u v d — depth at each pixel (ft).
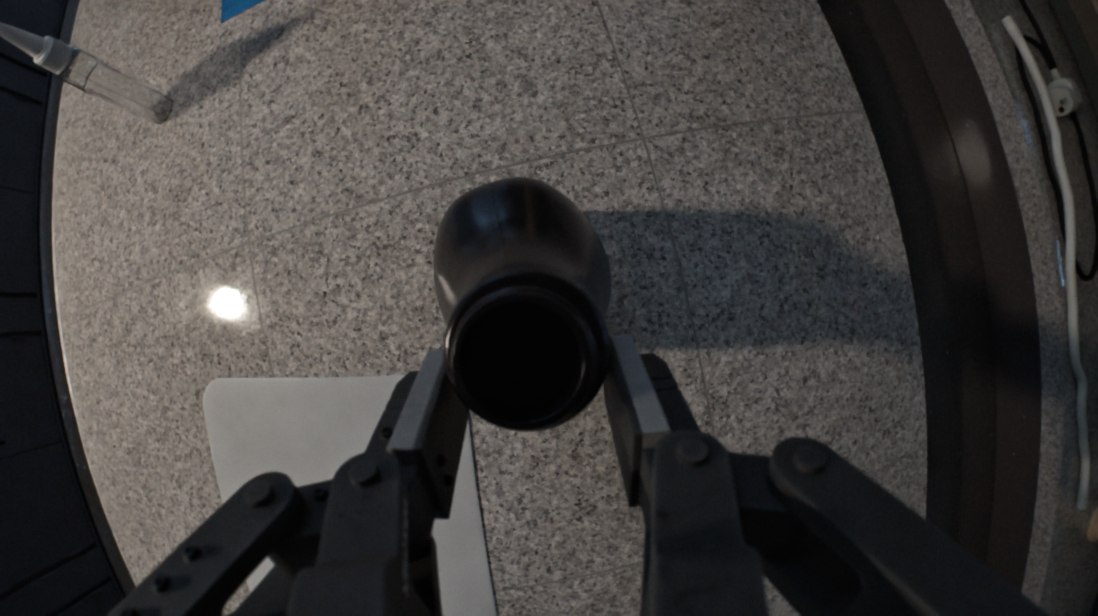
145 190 0.829
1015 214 0.995
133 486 0.805
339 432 0.818
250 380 0.817
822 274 0.848
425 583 0.188
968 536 1.163
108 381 0.812
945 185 1.199
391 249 0.835
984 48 0.913
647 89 0.853
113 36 0.840
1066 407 0.853
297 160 0.838
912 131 1.202
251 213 0.833
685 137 0.851
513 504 0.825
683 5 0.861
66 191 0.824
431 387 0.269
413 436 0.223
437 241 0.460
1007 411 1.117
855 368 0.843
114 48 0.839
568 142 0.847
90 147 0.829
